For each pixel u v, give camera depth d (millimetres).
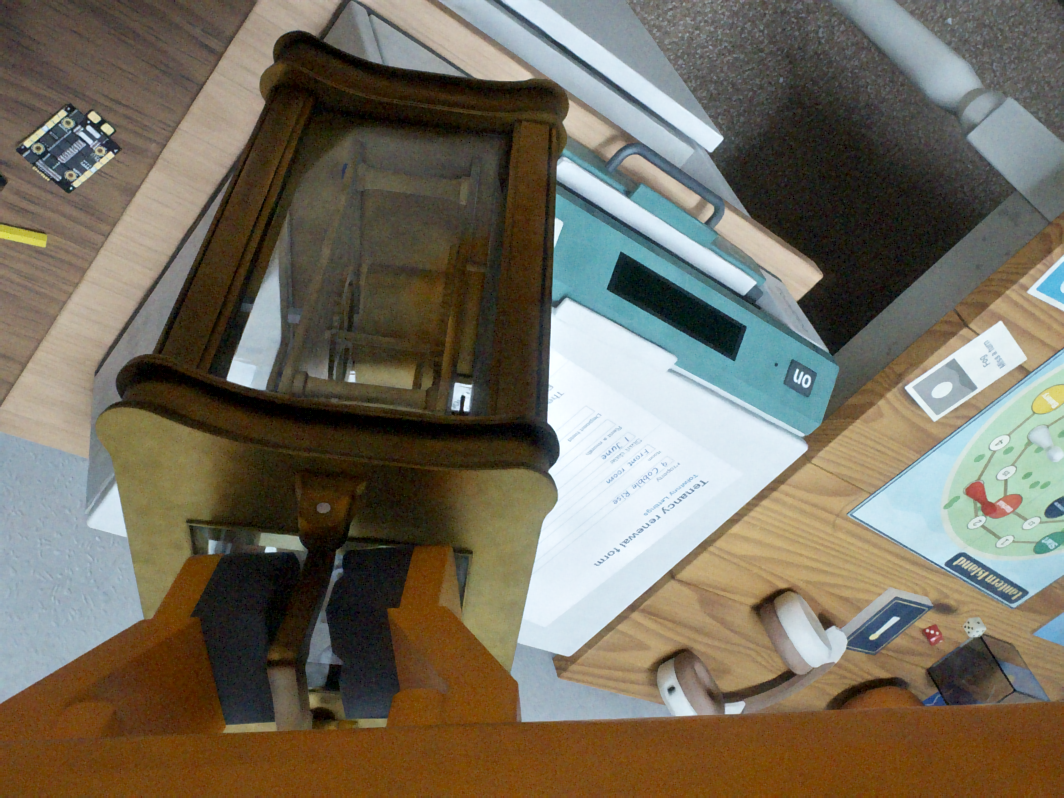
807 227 1684
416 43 657
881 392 868
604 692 1129
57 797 96
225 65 649
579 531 793
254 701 141
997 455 955
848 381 948
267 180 187
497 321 168
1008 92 1597
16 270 576
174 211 708
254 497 148
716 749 95
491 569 158
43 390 782
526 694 1042
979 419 911
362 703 141
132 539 156
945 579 1090
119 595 806
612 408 710
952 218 1747
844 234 1713
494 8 896
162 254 728
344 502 141
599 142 751
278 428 146
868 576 1050
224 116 671
